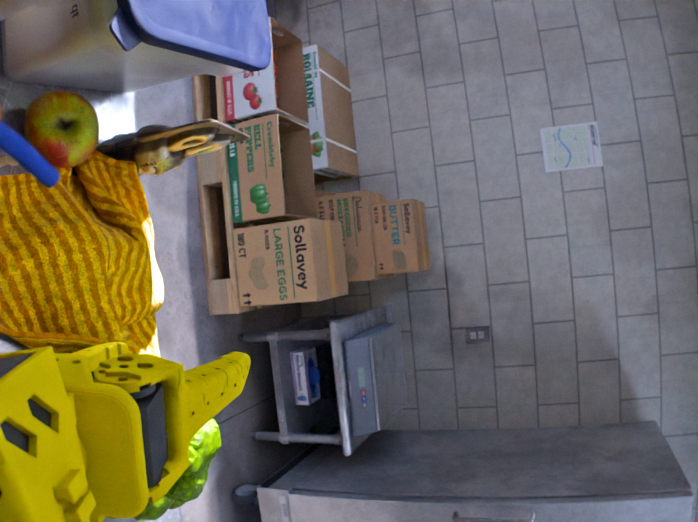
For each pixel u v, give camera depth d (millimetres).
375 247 2400
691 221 2235
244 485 2180
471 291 2614
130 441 149
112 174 537
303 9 2879
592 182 2394
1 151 429
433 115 2649
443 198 2648
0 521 105
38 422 123
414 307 2717
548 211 2472
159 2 379
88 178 508
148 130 515
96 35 381
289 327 2382
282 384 2268
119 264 500
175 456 181
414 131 2686
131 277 526
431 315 2688
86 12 375
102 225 510
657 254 2298
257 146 2081
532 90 2473
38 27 401
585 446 2070
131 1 346
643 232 2318
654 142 2281
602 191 2379
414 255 2339
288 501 1998
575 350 2446
